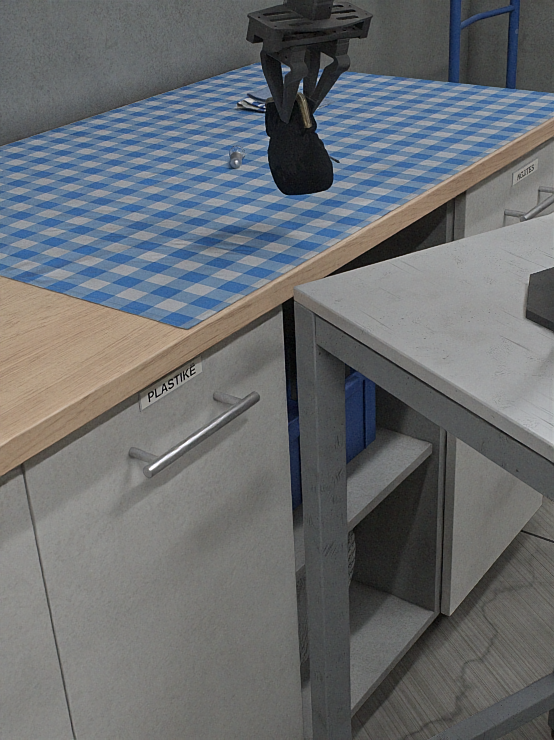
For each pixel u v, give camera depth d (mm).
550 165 1694
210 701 1231
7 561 897
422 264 1109
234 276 1109
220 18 1968
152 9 1817
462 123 1604
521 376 882
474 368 899
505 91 1770
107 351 968
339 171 1417
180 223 1263
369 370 991
